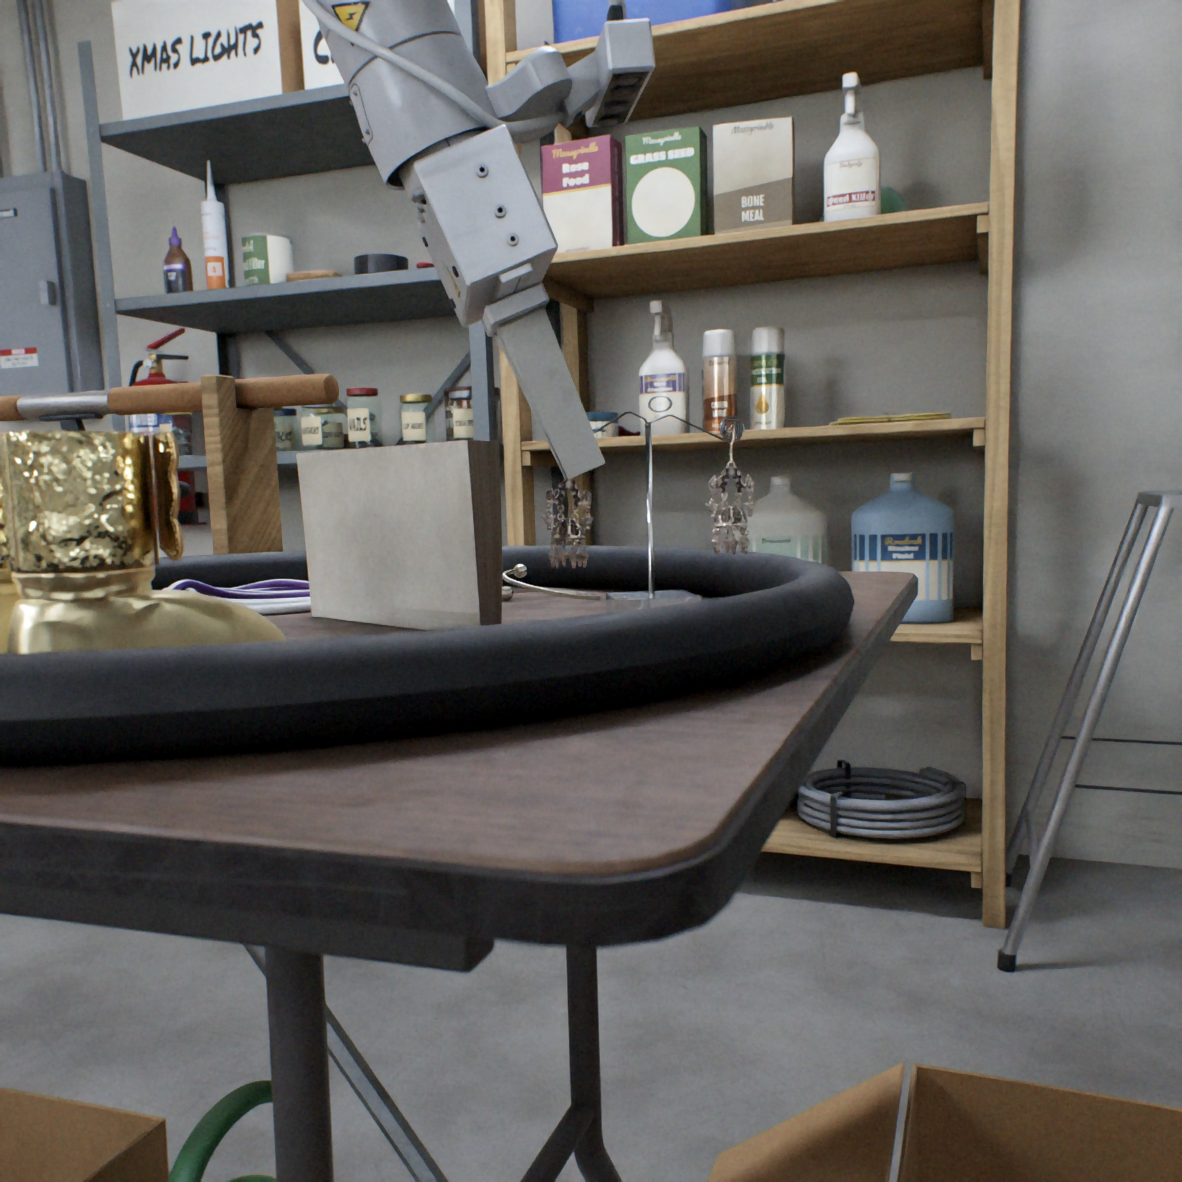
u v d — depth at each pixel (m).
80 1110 1.143
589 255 2.104
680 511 2.542
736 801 0.268
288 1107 0.494
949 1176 0.908
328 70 2.309
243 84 2.369
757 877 2.260
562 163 2.195
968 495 2.321
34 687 0.316
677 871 0.230
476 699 0.344
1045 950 1.890
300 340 2.844
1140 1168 0.857
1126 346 2.190
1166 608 2.217
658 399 2.188
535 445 2.187
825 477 2.418
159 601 0.449
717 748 0.322
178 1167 0.899
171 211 2.935
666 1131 1.393
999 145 1.839
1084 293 2.205
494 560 0.586
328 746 0.341
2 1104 1.180
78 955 1.995
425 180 0.548
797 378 2.416
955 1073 0.897
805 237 1.984
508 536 2.230
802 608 0.451
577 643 0.362
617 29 0.576
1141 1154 0.855
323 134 2.478
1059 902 2.098
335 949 0.320
